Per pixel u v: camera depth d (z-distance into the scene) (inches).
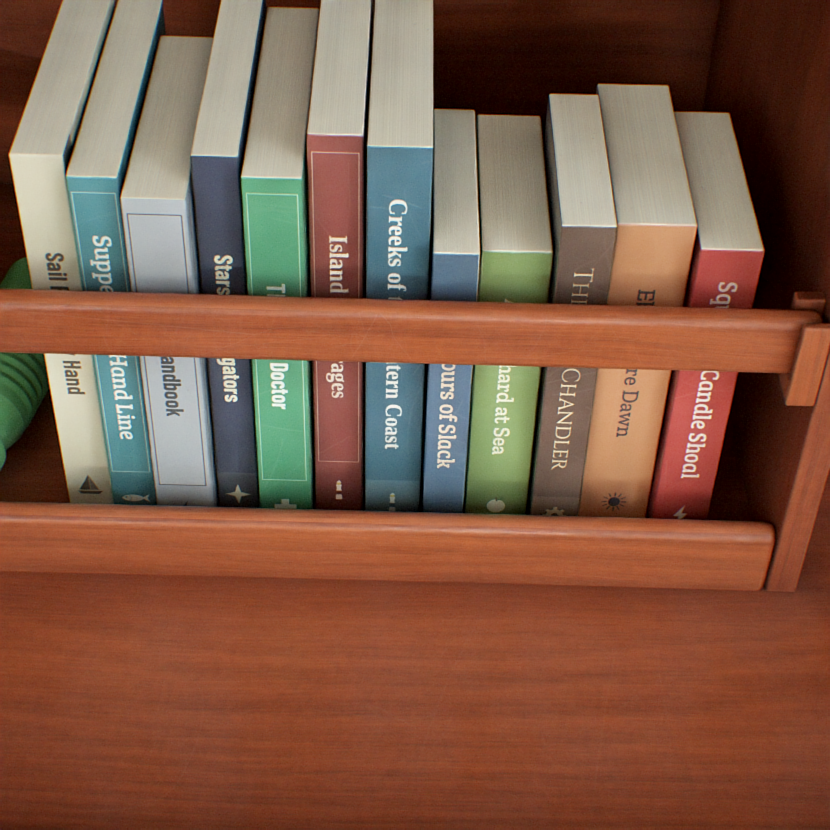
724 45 37.11
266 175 26.98
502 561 31.32
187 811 27.74
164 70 30.17
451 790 28.15
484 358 27.98
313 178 27.49
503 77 39.18
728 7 36.77
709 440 31.12
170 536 30.99
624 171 29.24
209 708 29.35
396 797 28.02
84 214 27.71
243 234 28.25
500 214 29.11
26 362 33.92
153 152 28.12
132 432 31.23
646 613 31.26
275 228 27.64
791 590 31.68
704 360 27.93
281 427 30.86
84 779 28.18
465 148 30.20
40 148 27.42
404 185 27.18
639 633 30.88
